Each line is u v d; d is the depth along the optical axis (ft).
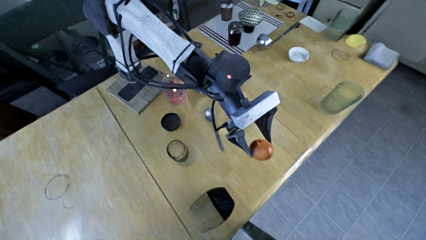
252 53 2.622
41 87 4.563
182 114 2.202
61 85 2.788
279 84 2.321
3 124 4.087
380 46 2.389
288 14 3.010
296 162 1.845
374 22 4.966
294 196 3.857
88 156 2.019
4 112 4.371
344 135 4.433
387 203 3.686
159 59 2.692
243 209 1.662
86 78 2.919
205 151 1.958
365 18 6.095
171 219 1.662
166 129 2.058
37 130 2.232
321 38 2.680
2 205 1.825
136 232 1.630
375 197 3.750
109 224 1.676
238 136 1.037
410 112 4.611
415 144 4.218
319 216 3.651
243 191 1.737
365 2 4.634
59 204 1.792
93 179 1.889
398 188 3.804
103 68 3.058
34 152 2.089
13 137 2.206
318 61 2.466
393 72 5.247
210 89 1.225
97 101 2.389
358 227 3.524
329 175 4.012
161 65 2.628
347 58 2.455
